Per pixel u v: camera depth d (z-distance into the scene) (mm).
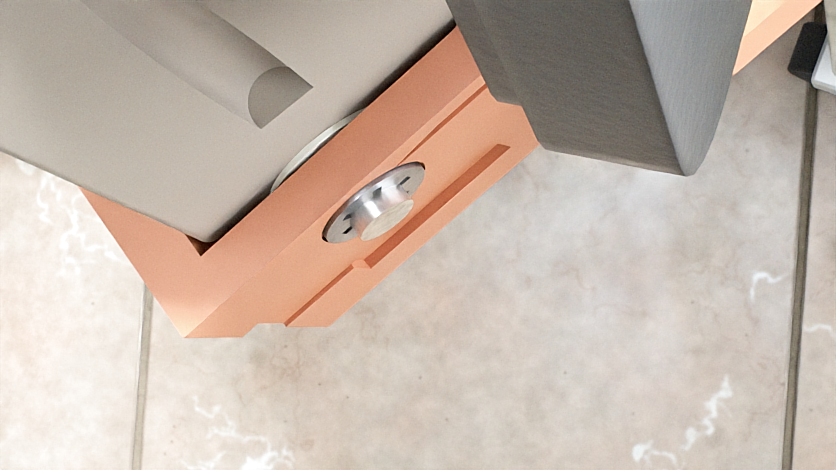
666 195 994
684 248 992
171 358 1048
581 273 1002
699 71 66
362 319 1026
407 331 1021
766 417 982
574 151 68
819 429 977
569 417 1003
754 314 984
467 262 1015
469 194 104
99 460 1055
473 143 98
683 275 992
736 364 986
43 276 1063
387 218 92
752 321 984
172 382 1047
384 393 1023
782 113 983
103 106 73
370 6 81
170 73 75
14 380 1066
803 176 982
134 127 77
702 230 990
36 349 1064
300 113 86
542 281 1007
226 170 86
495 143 102
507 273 1010
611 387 998
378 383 1024
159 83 75
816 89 981
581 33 58
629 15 56
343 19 81
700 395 989
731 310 986
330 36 81
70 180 77
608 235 1000
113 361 1054
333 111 89
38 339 1064
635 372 996
